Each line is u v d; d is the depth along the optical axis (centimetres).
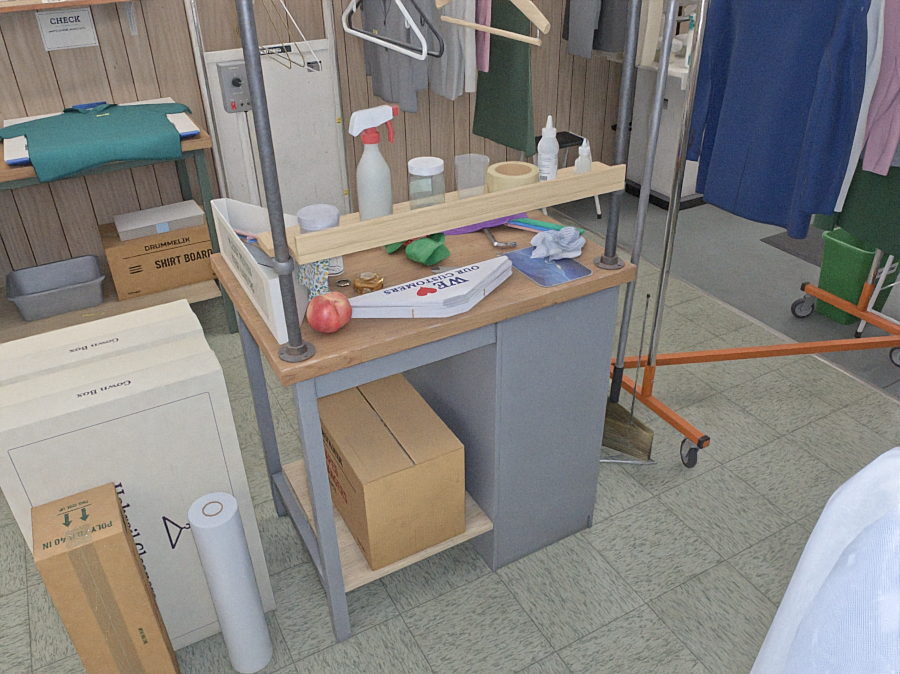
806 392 280.7
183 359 161.7
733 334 318.3
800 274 366.0
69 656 188.5
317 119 339.9
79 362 162.7
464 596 202.8
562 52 420.9
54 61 302.5
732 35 222.5
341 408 195.3
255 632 177.6
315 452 157.1
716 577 206.4
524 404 182.8
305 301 160.3
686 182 438.8
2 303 315.1
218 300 355.0
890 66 209.6
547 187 152.5
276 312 145.3
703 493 235.2
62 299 302.2
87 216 336.8
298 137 339.4
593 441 204.0
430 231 143.4
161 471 162.8
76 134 275.8
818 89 197.9
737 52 218.2
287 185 347.5
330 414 193.1
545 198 153.6
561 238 186.8
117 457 155.8
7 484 146.5
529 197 151.5
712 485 238.3
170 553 174.4
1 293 323.2
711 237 406.6
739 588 202.9
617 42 366.9
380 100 380.7
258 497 238.0
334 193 361.2
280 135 334.9
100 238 344.1
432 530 189.8
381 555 184.6
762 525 222.8
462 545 218.8
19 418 144.3
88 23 301.9
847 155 200.5
